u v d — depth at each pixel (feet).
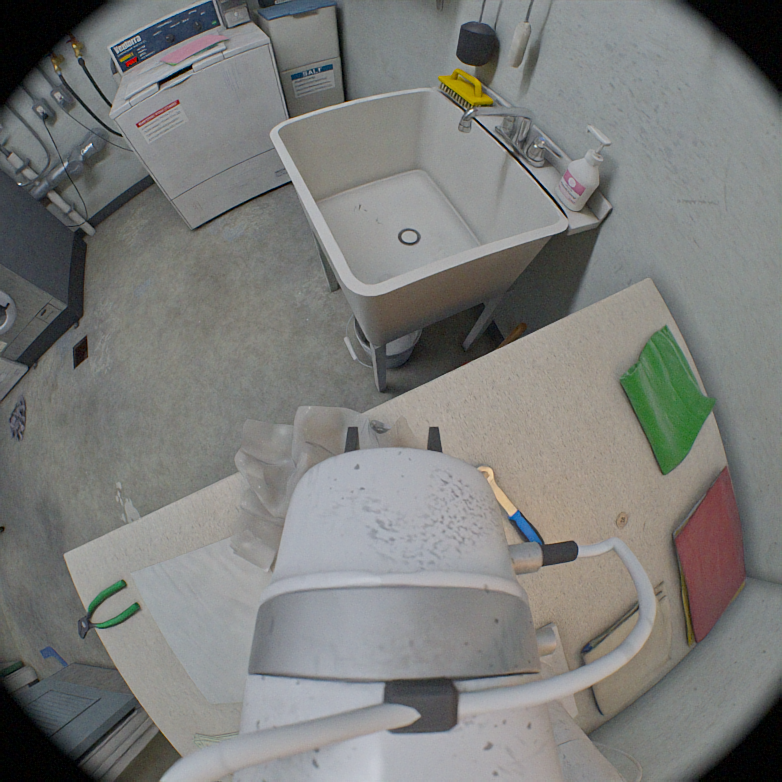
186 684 1.110
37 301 3.397
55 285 3.740
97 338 4.517
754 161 0.625
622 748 0.833
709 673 0.902
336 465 0.350
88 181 3.922
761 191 0.673
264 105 3.274
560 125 1.642
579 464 1.411
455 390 1.460
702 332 1.457
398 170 3.028
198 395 4.384
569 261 2.446
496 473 1.397
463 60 1.646
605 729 1.043
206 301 4.662
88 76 1.942
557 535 1.347
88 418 4.238
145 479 4.112
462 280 2.102
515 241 1.772
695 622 1.130
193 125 2.962
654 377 1.464
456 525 0.286
